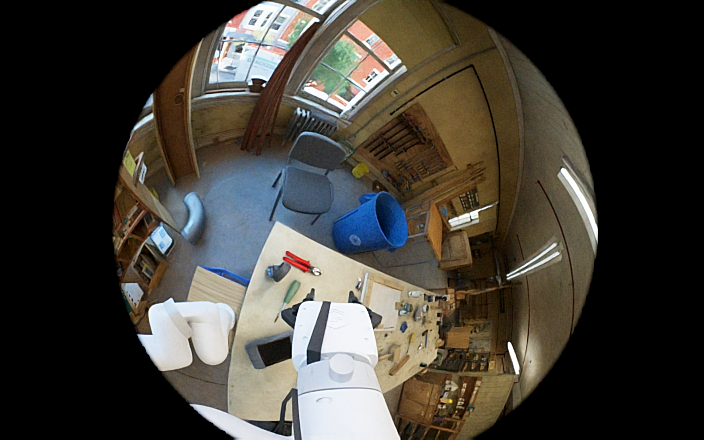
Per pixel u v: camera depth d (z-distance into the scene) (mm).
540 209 1227
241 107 833
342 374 61
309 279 598
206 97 426
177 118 292
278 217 1376
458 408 784
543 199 1058
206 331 154
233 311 393
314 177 1268
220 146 996
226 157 1048
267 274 479
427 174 2462
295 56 598
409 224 2408
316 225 1683
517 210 2439
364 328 142
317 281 621
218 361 140
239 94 652
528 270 1457
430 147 1841
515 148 1286
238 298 428
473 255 7099
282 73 724
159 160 398
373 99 1380
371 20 353
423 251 3784
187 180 719
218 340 172
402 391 1671
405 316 1011
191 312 140
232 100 675
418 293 1044
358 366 81
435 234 1747
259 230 1201
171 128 297
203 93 392
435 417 824
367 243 1438
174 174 570
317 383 60
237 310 406
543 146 619
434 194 2709
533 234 1683
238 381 215
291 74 811
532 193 1405
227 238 961
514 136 1122
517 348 1736
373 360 105
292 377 363
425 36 452
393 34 496
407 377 813
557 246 541
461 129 1479
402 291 1067
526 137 929
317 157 1159
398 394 1608
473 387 976
